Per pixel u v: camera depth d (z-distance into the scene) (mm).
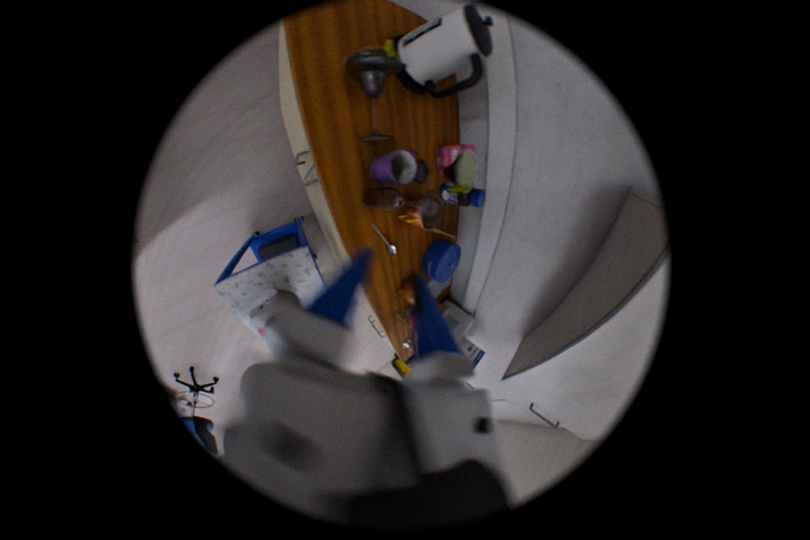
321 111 188
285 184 764
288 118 353
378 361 2823
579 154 190
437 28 88
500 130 306
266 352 1080
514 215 460
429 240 601
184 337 437
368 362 2559
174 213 296
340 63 144
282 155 662
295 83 130
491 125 316
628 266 104
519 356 517
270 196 730
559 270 386
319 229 1072
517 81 190
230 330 768
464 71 265
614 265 150
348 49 129
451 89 204
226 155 425
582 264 303
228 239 624
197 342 533
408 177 312
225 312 715
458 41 100
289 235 740
